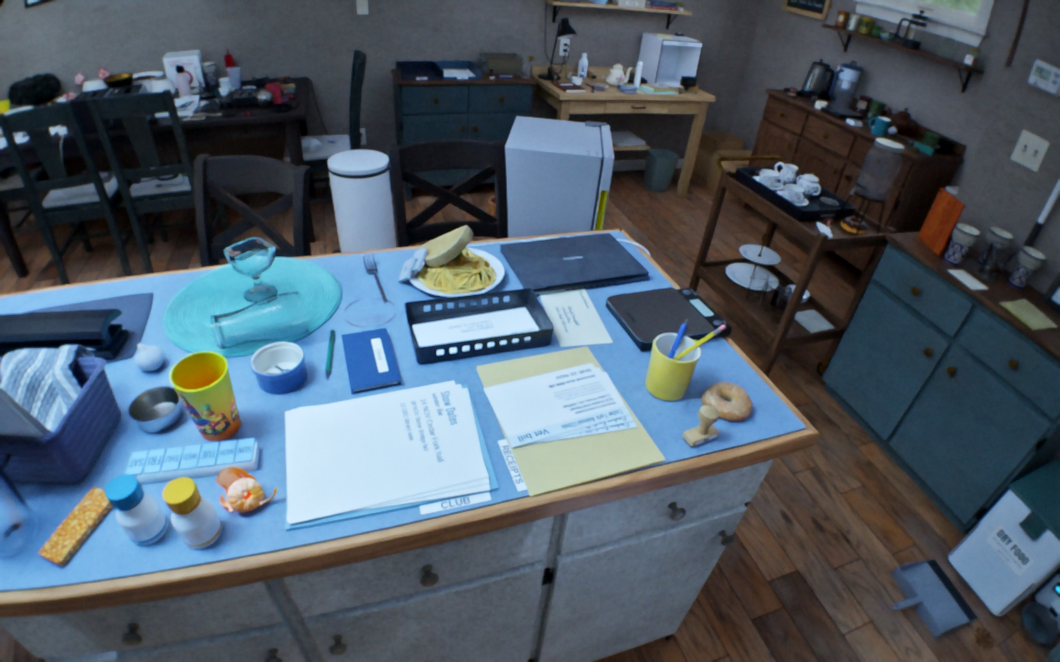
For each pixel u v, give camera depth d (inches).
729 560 67.41
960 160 107.37
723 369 40.65
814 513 73.89
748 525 71.81
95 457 29.24
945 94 109.03
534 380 37.53
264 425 32.92
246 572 25.69
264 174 59.99
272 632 31.29
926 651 57.86
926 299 71.75
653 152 164.15
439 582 33.32
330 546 26.88
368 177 102.40
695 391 38.42
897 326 76.96
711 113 175.51
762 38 159.53
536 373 38.43
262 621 30.17
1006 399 62.12
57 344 35.12
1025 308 61.84
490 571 34.44
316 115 138.69
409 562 30.89
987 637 58.47
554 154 85.62
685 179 161.35
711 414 32.88
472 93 133.72
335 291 44.83
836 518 73.33
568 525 33.98
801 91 138.20
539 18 141.37
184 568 25.06
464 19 135.85
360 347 38.87
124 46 113.50
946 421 70.82
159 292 43.31
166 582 24.42
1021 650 56.83
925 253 72.28
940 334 71.08
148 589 24.26
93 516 25.92
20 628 24.33
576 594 40.82
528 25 141.66
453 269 45.85
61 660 27.50
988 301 63.04
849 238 77.36
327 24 126.42
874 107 122.34
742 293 99.67
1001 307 61.99
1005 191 69.53
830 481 78.71
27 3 97.47
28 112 80.18
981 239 74.31
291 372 34.51
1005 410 62.36
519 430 33.70
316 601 30.51
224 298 43.07
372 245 111.02
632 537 38.70
